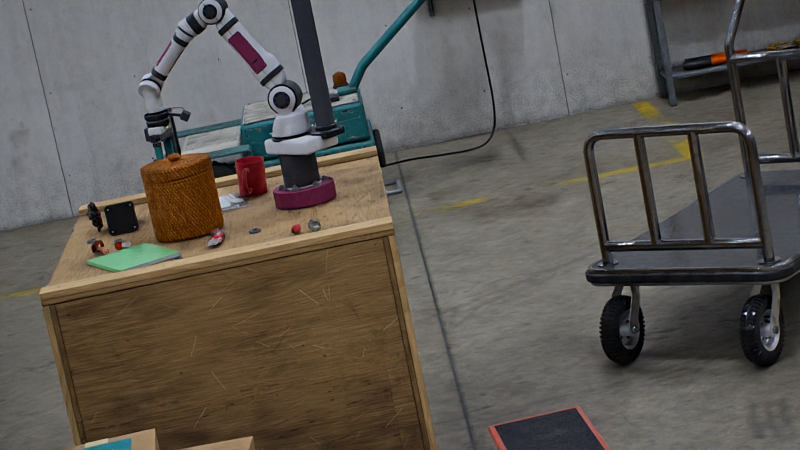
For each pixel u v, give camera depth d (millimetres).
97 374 5409
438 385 6563
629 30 10329
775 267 6037
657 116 9964
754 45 10376
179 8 10196
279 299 5393
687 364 6287
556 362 6555
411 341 5434
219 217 5763
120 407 5430
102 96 10263
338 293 5398
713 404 5900
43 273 9258
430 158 10055
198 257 5406
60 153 10310
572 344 6705
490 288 7555
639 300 6408
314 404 5455
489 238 8282
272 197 6058
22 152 10299
